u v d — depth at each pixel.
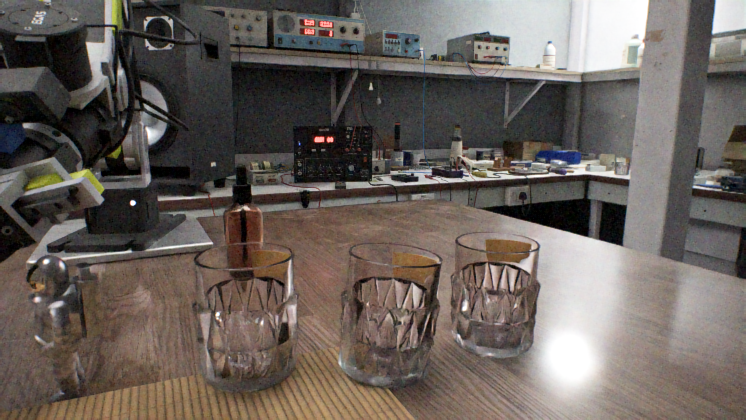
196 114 1.619
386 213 0.972
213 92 1.721
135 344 0.404
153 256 0.657
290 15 2.176
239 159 2.549
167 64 1.584
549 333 0.432
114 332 0.426
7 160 0.346
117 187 0.688
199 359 0.381
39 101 0.317
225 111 1.814
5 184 0.314
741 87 2.529
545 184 2.361
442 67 2.579
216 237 0.767
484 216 0.950
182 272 0.594
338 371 0.357
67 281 0.318
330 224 0.868
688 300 0.513
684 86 1.035
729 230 1.987
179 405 0.313
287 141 2.653
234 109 2.498
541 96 3.414
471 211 1.000
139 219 0.699
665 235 1.096
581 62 3.395
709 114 2.685
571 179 2.420
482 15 3.076
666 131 1.063
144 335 0.421
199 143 1.645
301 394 0.327
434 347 0.405
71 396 0.324
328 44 2.278
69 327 0.315
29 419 0.295
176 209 1.620
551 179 2.357
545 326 0.447
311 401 0.319
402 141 2.974
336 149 2.048
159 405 0.312
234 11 2.071
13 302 0.492
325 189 1.859
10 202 0.310
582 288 0.548
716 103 2.647
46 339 0.310
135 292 0.524
